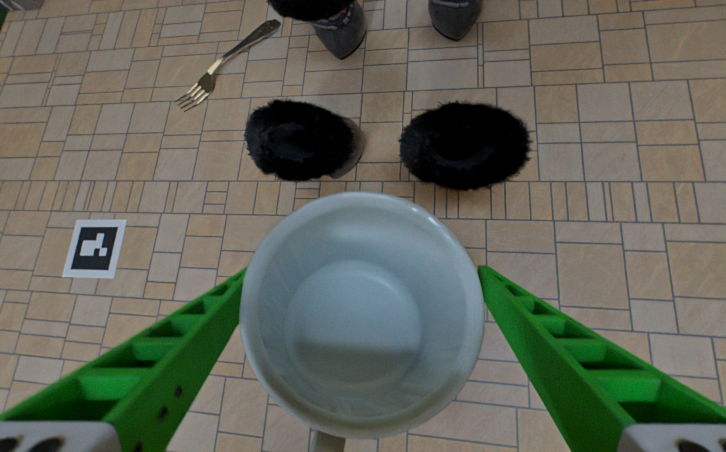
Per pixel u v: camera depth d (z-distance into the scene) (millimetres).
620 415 65
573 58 371
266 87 426
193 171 412
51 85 485
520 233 335
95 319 384
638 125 343
